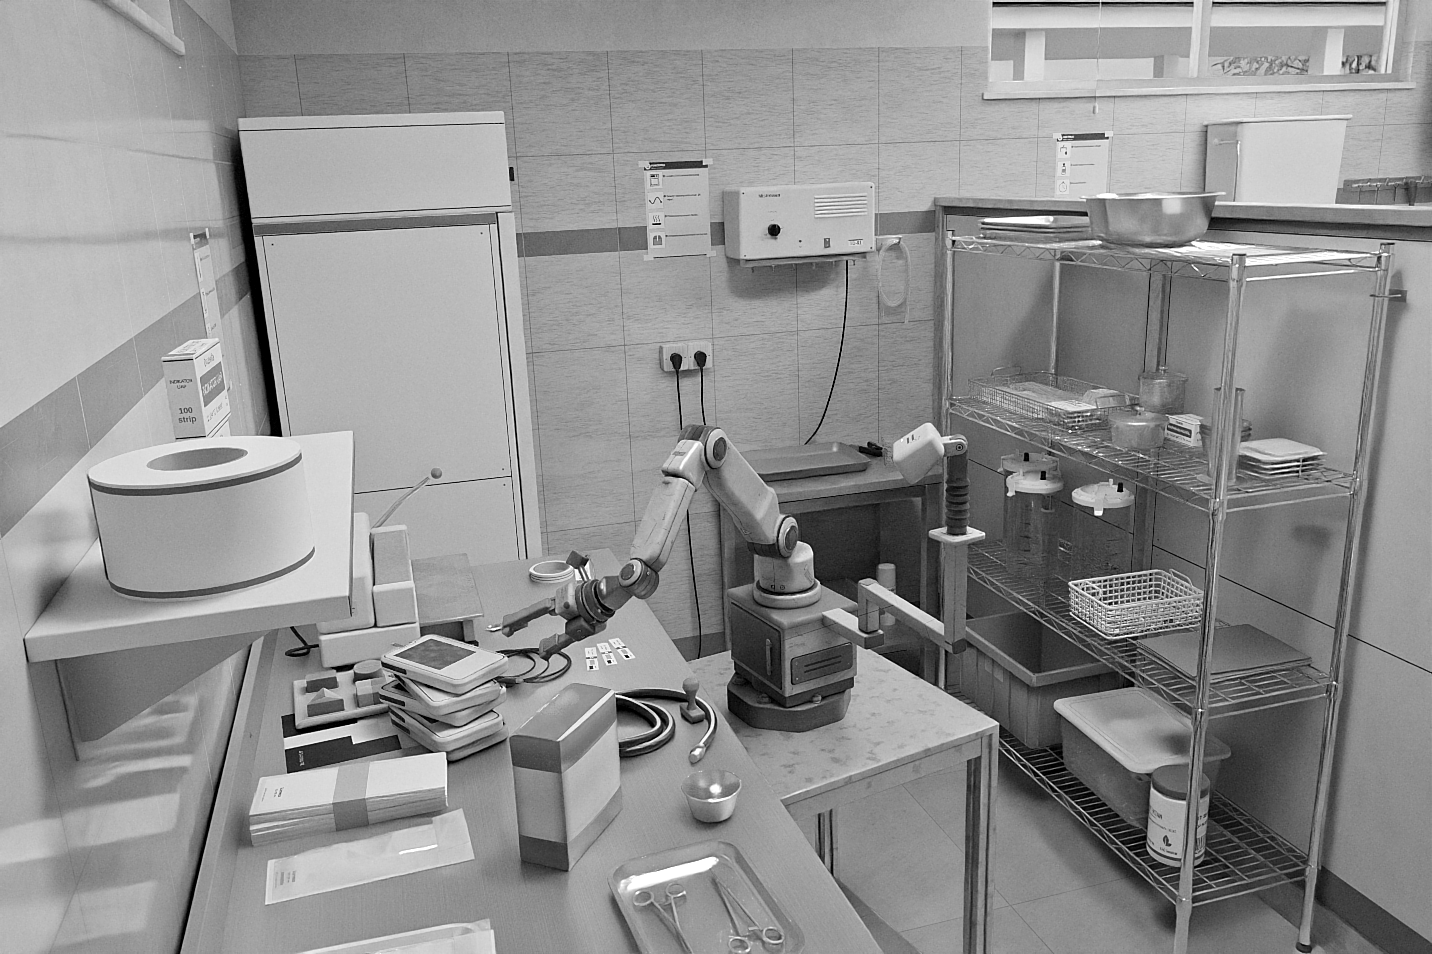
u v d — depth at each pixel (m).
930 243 3.877
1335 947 2.492
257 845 1.533
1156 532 2.934
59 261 1.091
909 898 2.760
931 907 2.724
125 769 1.113
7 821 0.790
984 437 3.728
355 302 2.781
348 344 2.800
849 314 3.856
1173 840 2.462
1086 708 2.841
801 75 3.607
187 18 2.202
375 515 2.923
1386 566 2.258
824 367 3.877
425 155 2.744
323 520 1.133
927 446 1.546
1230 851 2.787
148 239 1.547
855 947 1.289
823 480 3.553
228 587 0.935
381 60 3.247
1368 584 2.305
